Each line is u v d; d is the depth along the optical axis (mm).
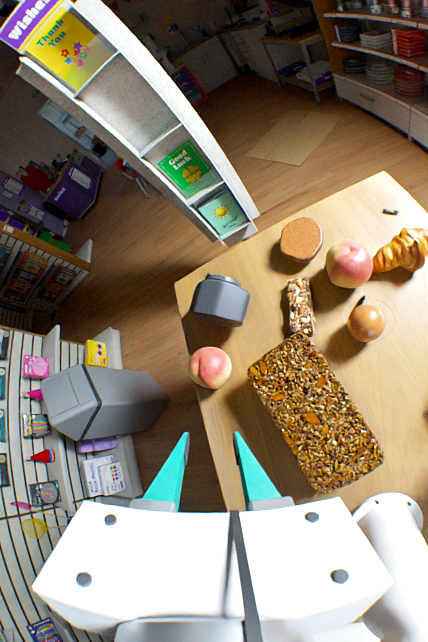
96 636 607
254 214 857
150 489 110
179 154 551
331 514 72
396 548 126
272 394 319
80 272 2842
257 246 467
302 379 303
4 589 473
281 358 327
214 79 2621
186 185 658
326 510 75
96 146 4609
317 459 260
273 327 405
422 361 257
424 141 869
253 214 856
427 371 249
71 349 2037
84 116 375
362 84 984
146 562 53
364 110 1257
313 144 1471
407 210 308
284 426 298
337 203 390
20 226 2372
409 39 392
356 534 58
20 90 1921
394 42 486
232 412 404
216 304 377
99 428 1180
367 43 652
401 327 287
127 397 1282
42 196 4051
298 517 74
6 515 850
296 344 319
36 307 3173
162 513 80
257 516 78
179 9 1555
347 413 257
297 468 316
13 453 1141
